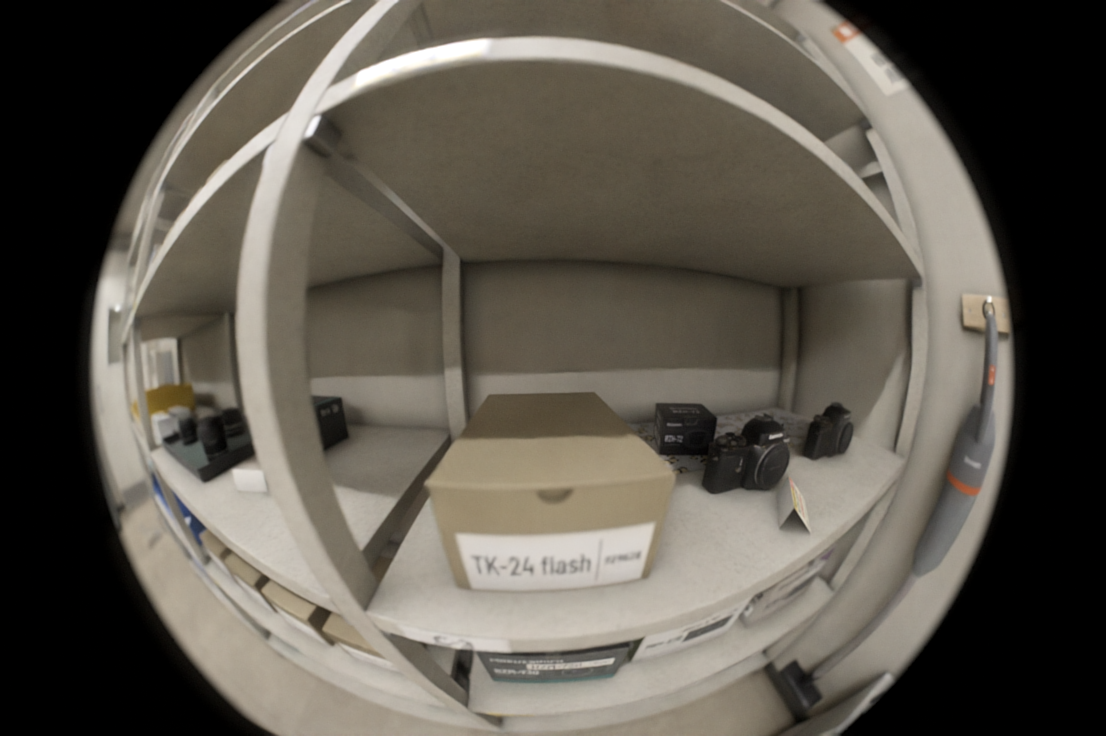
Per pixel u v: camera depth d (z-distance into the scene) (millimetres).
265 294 79
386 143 119
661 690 198
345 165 145
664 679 221
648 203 246
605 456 187
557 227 335
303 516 98
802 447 347
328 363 510
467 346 530
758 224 236
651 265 521
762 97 210
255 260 74
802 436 384
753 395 596
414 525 235
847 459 258
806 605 245
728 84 72
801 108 176
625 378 562
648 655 275
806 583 271
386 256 383
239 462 239
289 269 94
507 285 517
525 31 172
